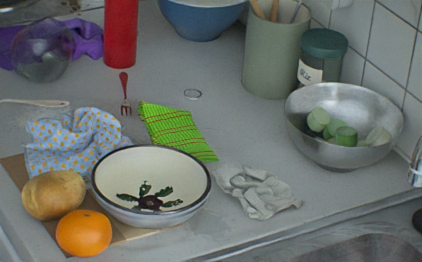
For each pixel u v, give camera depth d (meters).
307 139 1.530
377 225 1.500
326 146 1.518
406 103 1.617
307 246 1.450
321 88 1.656
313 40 1.663
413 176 1.191
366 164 1.549
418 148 1.179
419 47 1.562
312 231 1.482
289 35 1.691
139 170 1.515
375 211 1.531
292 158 1.616
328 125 1.633
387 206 1.538
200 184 1.481
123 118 1.672
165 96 1.736
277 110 1.727
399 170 1.612
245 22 1.962
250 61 1.736
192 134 1.631
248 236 1.452
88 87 1.741
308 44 1.651
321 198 1.537
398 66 1.615
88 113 1.564
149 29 1.922
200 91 1.750
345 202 1.534
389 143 1.534
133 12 1.749
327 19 1.749
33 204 1.410
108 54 1.786
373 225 1.500
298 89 1.632
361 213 1.516
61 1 1.980
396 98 1.636
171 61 1.832
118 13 1.739
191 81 1.782
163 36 1.904
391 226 1.501
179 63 1.829
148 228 1.417
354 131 1.597
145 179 1.509
